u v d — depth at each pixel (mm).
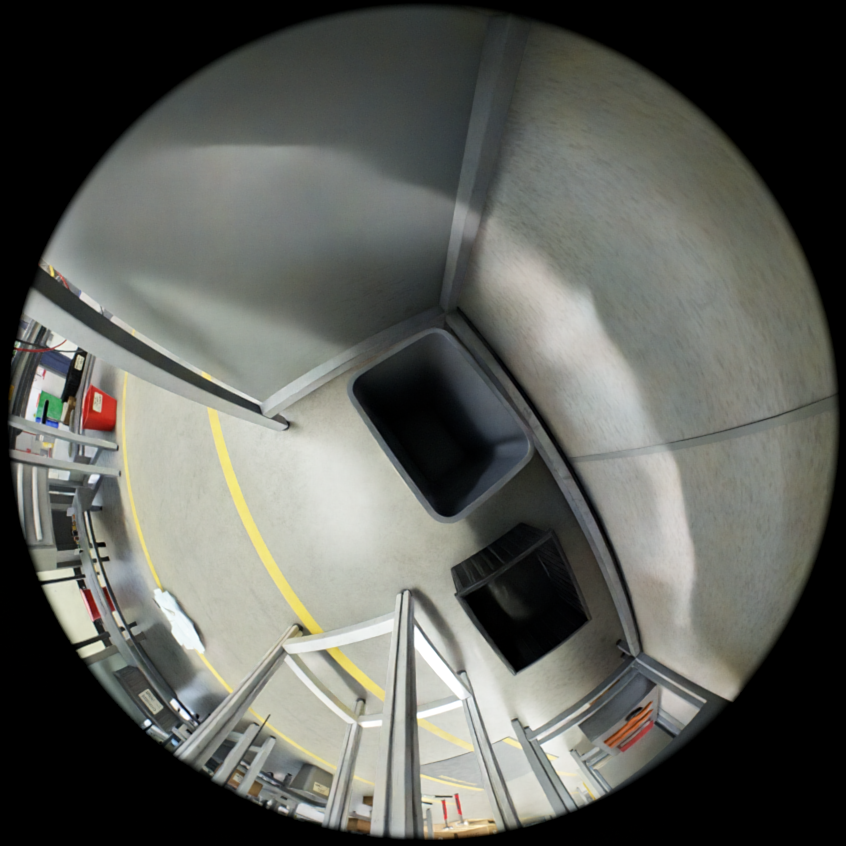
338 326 520
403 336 588
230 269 226
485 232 384
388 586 559
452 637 523
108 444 453
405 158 209
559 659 487
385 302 540
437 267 515
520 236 322
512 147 182
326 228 274
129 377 637
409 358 411
